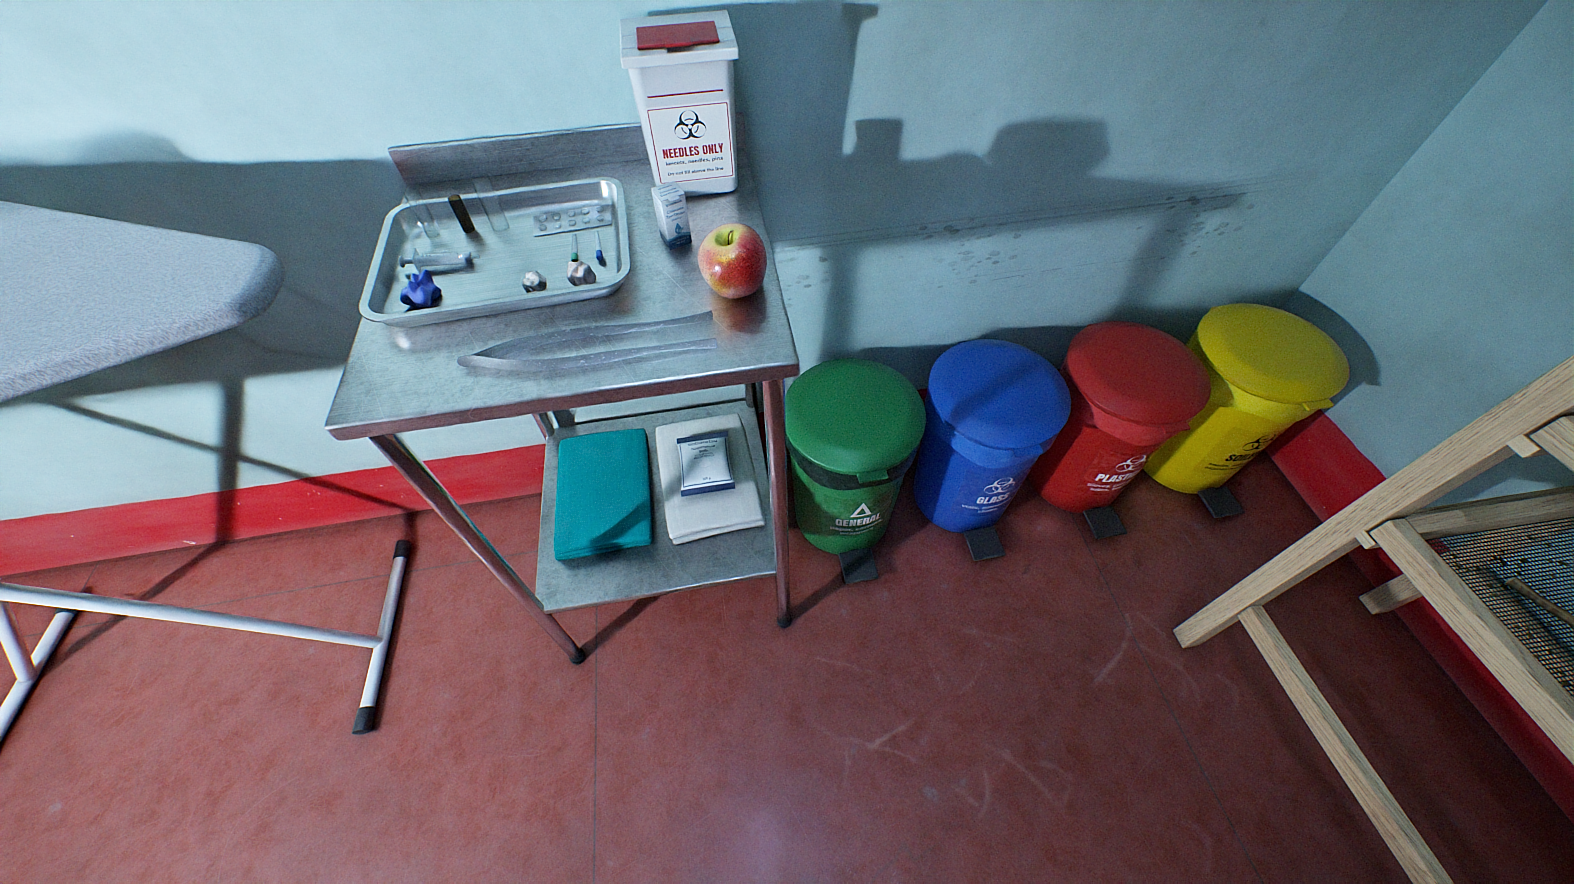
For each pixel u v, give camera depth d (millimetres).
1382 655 1227
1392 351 1209
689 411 1294
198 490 1268
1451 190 1088
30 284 607
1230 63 932
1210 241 1213
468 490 1422
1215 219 1170
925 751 1132
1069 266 1199
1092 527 1363
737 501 1113
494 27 734
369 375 638
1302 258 1299
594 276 712
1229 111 995
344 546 1397
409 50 738
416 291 678
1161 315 1363
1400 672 1208
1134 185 1075
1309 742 1136
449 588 1334
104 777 1135
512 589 947
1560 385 639
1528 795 1090
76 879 1049
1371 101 1030
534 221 786
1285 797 1085
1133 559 1352
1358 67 977
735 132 763
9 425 1067
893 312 1214
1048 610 1287
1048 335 1349
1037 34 848
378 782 1116
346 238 904
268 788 1115
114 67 710
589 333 663
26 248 640
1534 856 1040
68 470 1167
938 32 824
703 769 1120
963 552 1369
